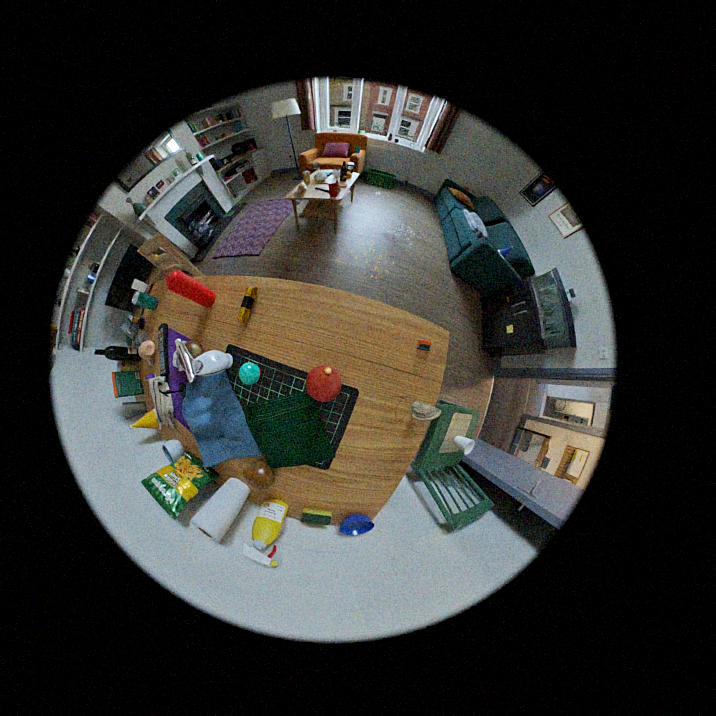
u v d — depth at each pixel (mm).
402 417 322
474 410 603
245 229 1109
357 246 1100
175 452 255
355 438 321
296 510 311
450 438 595
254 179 1004
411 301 1083
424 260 1100
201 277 335
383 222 1116
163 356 299
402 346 328
